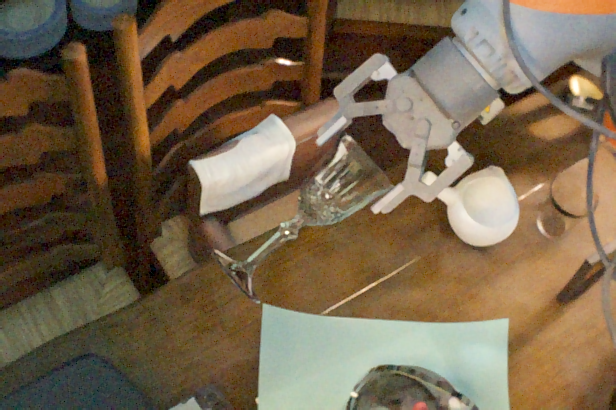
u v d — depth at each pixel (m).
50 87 1.166
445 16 1.971
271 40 1.429
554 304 1.248
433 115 0.808
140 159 1.386
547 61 0.753
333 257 1.239
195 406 1.083
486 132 1.399
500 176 1.250
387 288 1.225
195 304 1.172
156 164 2.190
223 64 2.392
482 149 1.379
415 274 1.243
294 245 1.241
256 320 1.172
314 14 1.416
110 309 1.483
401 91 0.813
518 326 1.221
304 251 1.238
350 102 0.832
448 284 1.242
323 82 2.405
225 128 1.527
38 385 0.898
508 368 1.184
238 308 1.178
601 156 1.410
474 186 1.300
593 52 0.764
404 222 1.286
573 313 1.244
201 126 2.271
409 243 1.269
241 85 1.472
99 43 2.201
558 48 0.743
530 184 1.357
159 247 1.559
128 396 0.909
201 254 1.484
